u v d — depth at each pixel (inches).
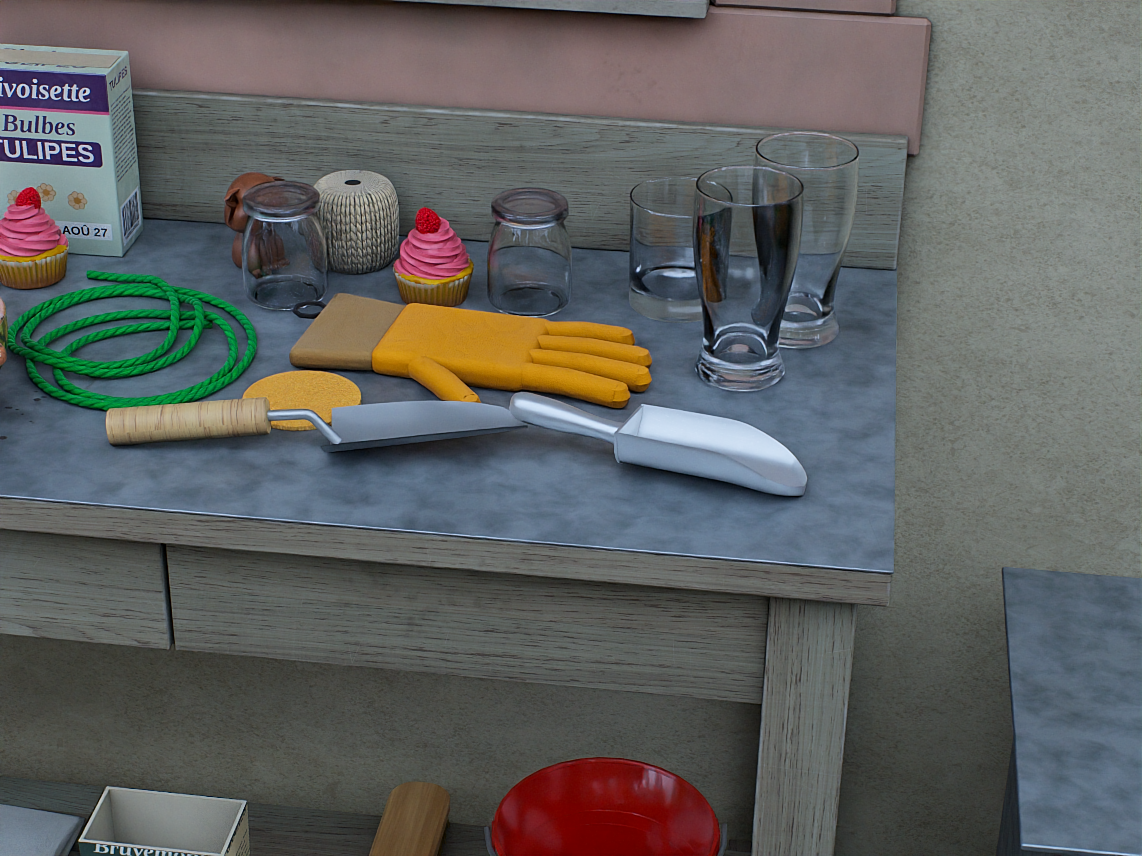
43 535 60.21
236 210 70.12
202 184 74.02
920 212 71.85
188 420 60.17
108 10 71.81
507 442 61.40
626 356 64.83
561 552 56.86
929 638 79.92
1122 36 68.04
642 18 69.44
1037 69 68.94
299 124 72.45
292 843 81.90
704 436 60.66
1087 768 63.25
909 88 69.35
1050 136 69.96
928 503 77.17
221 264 71.76
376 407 61.96
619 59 70.22
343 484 59.19
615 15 69.51
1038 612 70.50
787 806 60.88
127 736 87.47
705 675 59.57
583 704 83.55
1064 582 72.11
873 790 83.65
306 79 72.05
